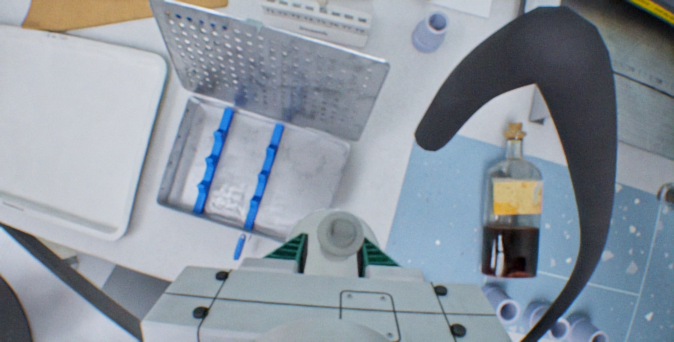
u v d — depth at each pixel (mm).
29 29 425
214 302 136
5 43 442
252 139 445
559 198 448
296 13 424
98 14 444
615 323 444
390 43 451
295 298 142
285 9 421
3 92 440
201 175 443
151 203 442
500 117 450
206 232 442
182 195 443
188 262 441
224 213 442
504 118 450
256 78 351
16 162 437
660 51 408
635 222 448
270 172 444
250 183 443
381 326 128
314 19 430
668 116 405
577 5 407
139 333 497
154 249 440
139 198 442
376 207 445
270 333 116
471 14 454
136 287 995
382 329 127
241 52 321
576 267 69
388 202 446
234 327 123
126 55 427
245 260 174
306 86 341
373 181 446
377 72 297
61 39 425
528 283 444
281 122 414
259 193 432
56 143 439
